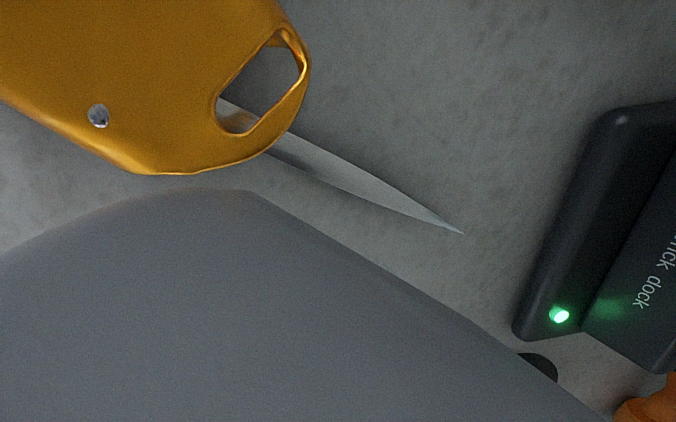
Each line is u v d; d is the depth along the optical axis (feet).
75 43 0.277
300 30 0.362
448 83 0.412
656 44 0.427
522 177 0.492
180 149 0.328
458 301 0.595
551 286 0.546
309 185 0.448
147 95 0.304
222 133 0.318
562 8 0.390
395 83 0.402
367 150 0.437
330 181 0.428
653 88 0.455
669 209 0.455
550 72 0.424
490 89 0.423
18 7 0.260
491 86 0.421
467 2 0.373
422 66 0.398
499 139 0.457
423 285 0.565
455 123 0.437
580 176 0.475
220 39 0.290
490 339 0.204
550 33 0.401
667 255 0.464
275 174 0.434
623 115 0.426
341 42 0.373
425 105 0.420
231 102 0.386
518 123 0.450
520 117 0.447
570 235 0.503
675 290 0.462
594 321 0.565
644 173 0.458
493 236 0.536
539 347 0.695
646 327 0.499
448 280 0.567
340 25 0.365
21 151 0.378
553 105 0.445
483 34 0.391
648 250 0.483
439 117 0.430
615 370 0.780
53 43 0.275
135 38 0.281
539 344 0.690
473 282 0.578
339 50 0.377
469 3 0.373
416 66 0.397
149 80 0.298
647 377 0.816
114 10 0.270
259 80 0.379
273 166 0.429
